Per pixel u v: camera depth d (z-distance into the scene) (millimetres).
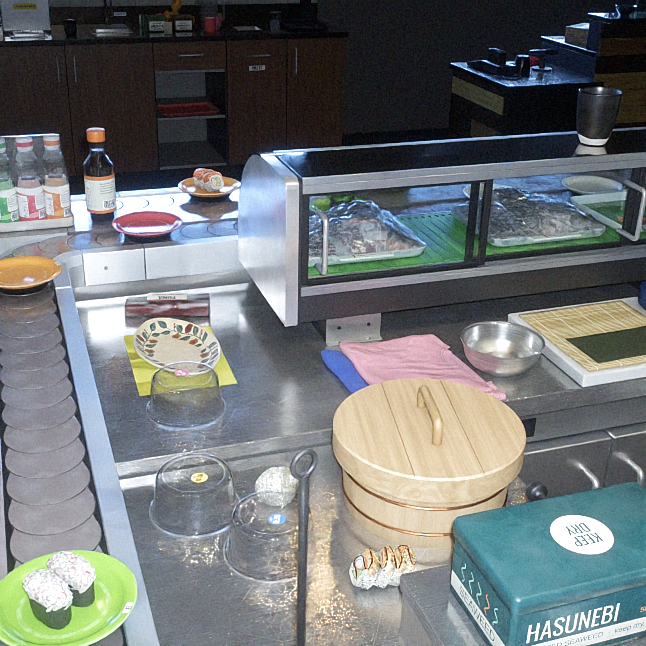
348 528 1306
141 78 5496
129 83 5486
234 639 1111
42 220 2000
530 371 1687
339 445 1282
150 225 2004
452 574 1050
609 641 986
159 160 5753
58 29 5587
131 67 5452
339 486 1396
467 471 1217
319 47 5767
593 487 1752
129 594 962
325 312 1712
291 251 1633
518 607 913
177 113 5686
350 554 1256
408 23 6519
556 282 1856
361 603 1171
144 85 5518
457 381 1605
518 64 5390
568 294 2009
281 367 1678
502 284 1815
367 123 6730
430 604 1044
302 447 1492
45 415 1330
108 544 1072
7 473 1216
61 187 1989
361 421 1323
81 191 5673
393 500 1247
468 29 6683
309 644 1106
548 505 1048
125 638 959
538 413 1627
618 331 1780
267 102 5804
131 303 1854
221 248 1978
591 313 1849
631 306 1898
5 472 1218
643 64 5384
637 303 1912
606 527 1014
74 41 5275
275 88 5784
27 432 1289
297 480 1376
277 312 1730
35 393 1386
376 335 1798
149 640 939
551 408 1632
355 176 1613
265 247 1757
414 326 1846
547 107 5823
